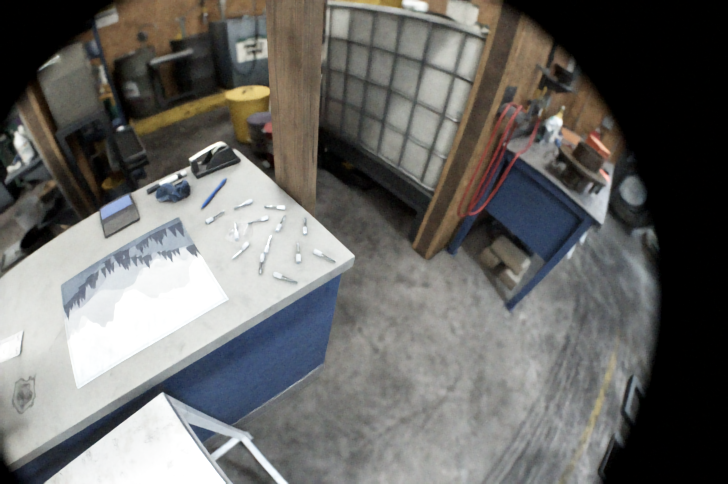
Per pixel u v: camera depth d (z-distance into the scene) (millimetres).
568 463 1051
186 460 389
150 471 371
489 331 1555
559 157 986
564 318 1611
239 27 2530
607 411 1187
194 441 409
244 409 1056
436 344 1508
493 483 1063
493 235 1998
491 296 1701
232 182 749
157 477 367
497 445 1175
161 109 2931
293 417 1283
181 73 2788
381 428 1257
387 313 1614
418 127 1381
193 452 398
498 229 2087
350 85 1578
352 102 1660
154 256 593
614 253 2095
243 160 816
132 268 573
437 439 1217
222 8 2452
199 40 2484
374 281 1738
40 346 451
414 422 1270
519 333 1547
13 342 445
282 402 1322
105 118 1191
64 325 485
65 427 370
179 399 640
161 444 399
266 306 532
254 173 774
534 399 1300
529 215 1280
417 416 1287
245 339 633
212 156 746
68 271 567
